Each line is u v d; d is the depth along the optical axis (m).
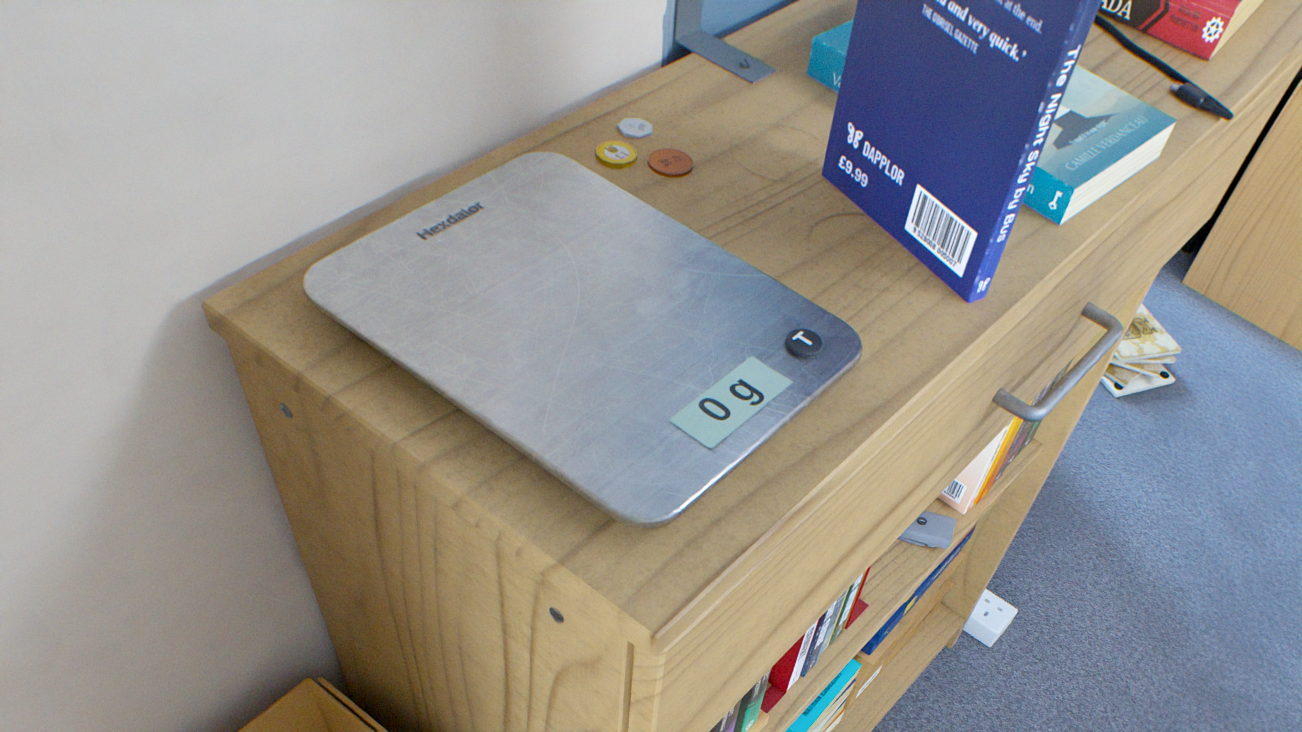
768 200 0.558
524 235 0.487
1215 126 0.676
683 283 0.483
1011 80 0.450
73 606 0.527
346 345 0.458
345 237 0.497
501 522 0.419
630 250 0.491
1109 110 0.618
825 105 0.620
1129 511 1.709
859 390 0.488
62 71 0.391
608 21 0.582
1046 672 1.511
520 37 0.538
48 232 0.412
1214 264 2.014
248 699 0.697
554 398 0.433
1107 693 1.506
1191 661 1.560
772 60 0.640
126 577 0.545
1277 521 1.749
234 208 0.465
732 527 0.434
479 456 0.435
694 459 0.426
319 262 0.458
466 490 0.424
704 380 0.451
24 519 0.474
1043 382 0.734
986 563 1.349
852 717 1.333
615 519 0.411
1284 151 1.818
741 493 0.444
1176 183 0.690
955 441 0.620
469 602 0.508
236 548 0.601
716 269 0.492
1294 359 2.001
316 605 0.696
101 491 0.499
